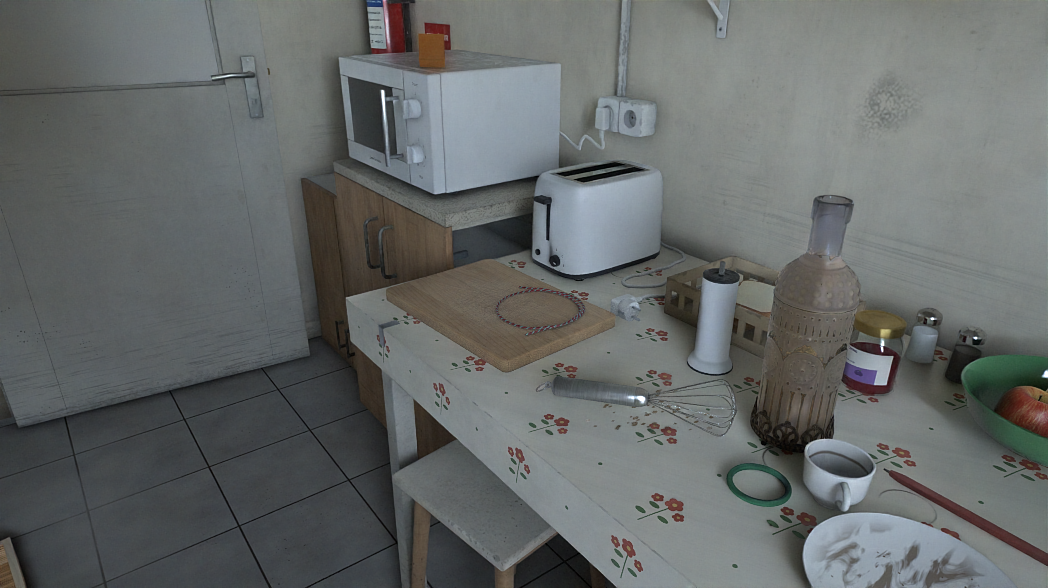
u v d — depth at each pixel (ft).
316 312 8.970
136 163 6.891
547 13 5.595
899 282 3.815
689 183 4.829
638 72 4.962
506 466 3.076
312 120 8.124
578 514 2.686
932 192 3.568
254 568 5.508
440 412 3.518
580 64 5.427
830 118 3.902
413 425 4.567
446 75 4.749
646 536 2.420
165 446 6.955
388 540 5.767
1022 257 3.322
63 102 6.432
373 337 4.034
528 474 2.931
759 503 2.549
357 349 6.867
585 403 3.182
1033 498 2.616
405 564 4.998
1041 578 2.272
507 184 5.449
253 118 7.280
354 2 7.971
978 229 3.441
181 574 5.462
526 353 3.472
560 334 3.655
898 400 3.212
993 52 3.219
